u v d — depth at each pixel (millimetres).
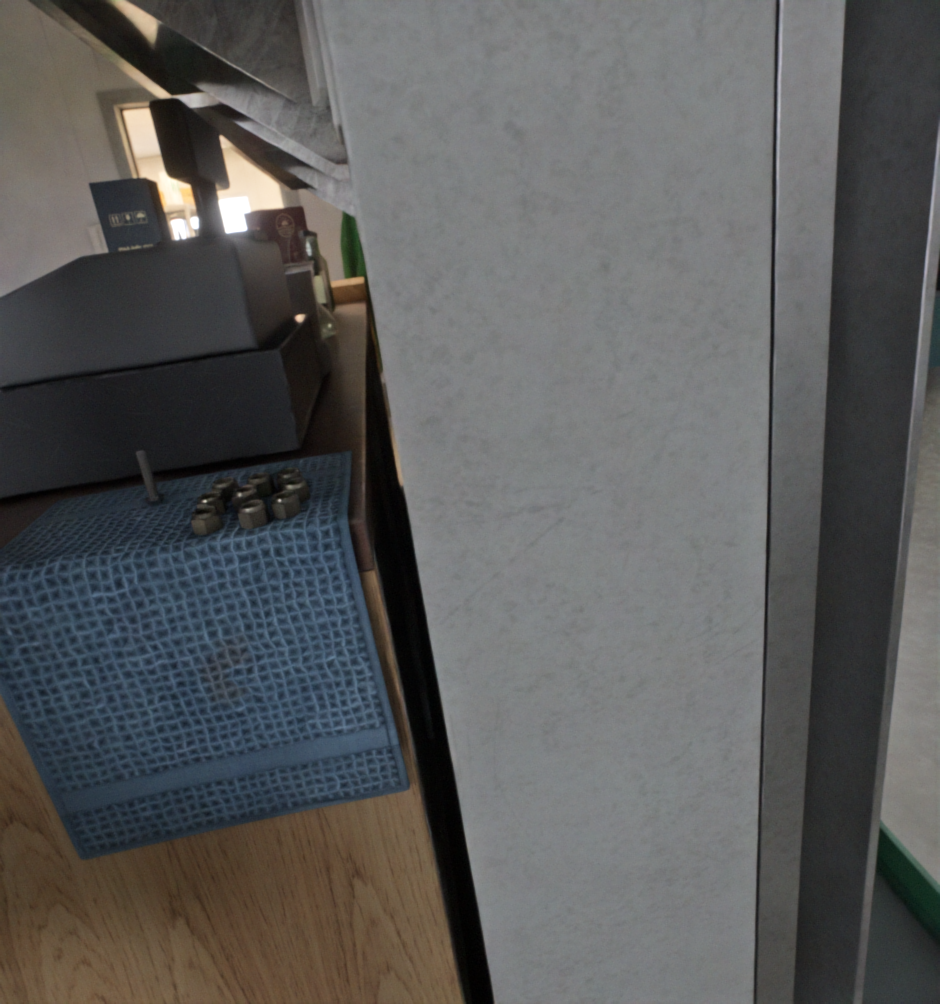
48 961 586
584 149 256
